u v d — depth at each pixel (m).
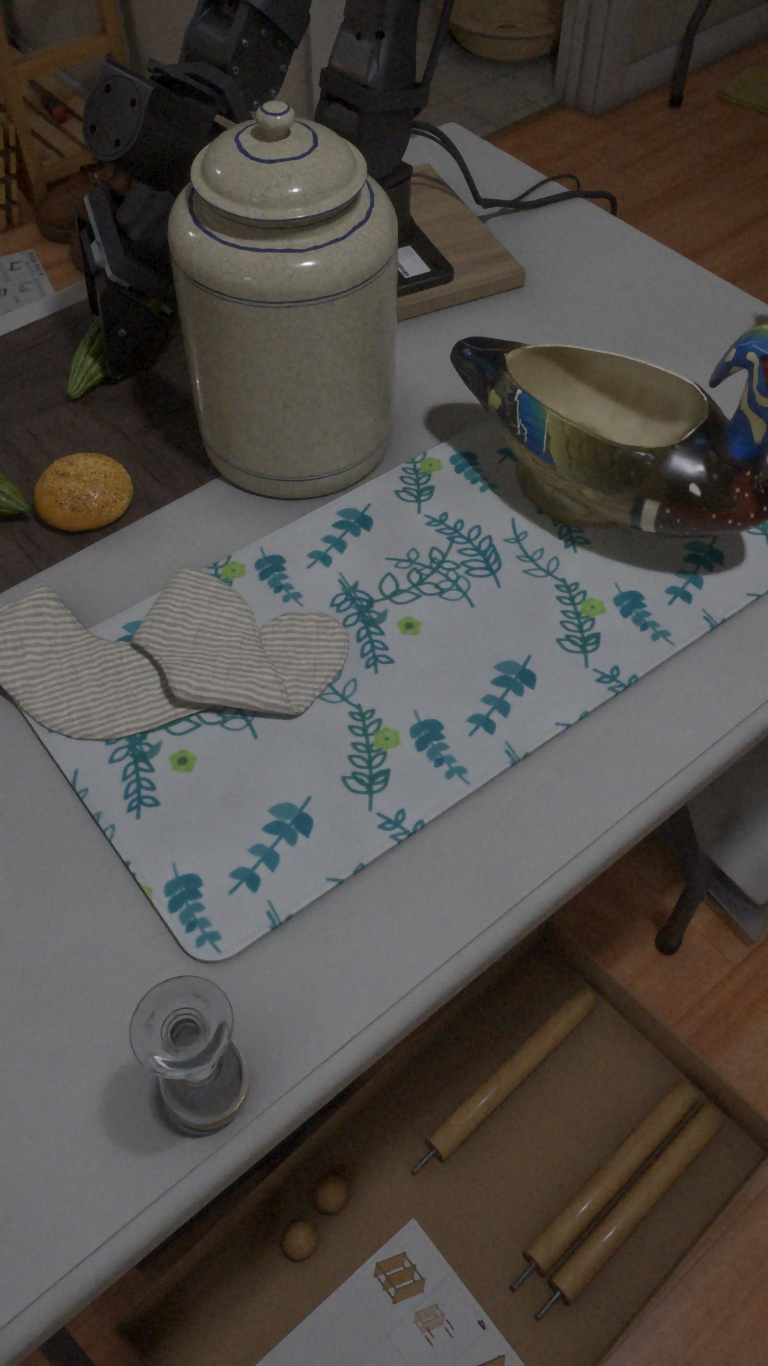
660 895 1.469
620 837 0.699
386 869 0.679
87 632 0.782
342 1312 1.179
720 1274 1.204
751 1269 1.207
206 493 0.878
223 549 0.841
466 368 0.830
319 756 0.723
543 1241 1.193
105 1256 0.556
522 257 1.072
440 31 0.914
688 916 1.327
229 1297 1.188
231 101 0.801
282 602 0.803
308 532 0.845
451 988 0.647
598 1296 1.188
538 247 1.082
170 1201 0.570
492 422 0.835
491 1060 1.336
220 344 0.763
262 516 0.862
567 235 1.094
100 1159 0.580
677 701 0.755
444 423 0.927
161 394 0.949
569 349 0.828
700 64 2.850
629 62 2.686
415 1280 1.196
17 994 0.633
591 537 0.841
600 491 0.770
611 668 0.766
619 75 2.666
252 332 0.743
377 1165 1.265
